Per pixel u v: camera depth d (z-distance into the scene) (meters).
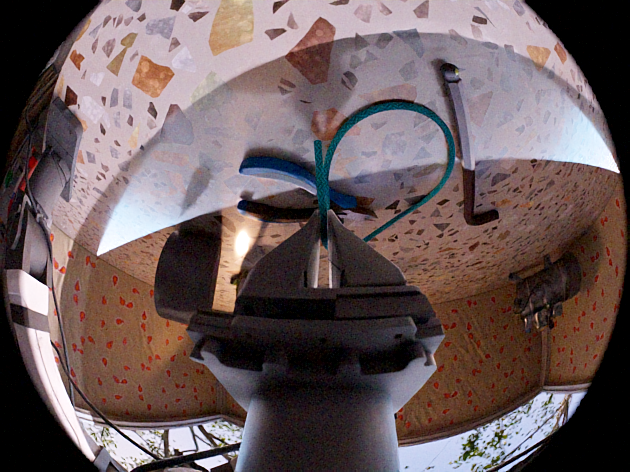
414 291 0.057
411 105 0.091
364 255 0.078
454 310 0.618
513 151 0.099
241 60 0.074
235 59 0.073
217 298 0.602
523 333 0.424
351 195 0.170
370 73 0.081
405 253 0.268
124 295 0.451
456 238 0.228
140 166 0.130
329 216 0.121
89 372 0.206
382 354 0.051
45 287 0.054
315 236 0.100
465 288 0.489
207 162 0.137
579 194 0.091
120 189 0.151
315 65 0.079
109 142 0.098
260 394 0.054
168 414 0.416
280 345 0.050
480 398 0.388
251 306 0.063
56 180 0.075
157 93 0.079
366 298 0.058
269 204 0.183
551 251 0.277
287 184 0.161
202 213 0.196
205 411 0.590
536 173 0.107
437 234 0.221
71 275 0.262
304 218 0.181
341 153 0.132
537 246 0.249
